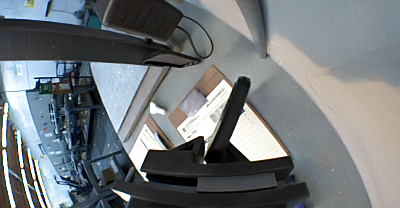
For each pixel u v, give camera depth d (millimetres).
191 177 63
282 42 127
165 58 302
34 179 4784
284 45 130
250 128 290
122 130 586
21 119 4223
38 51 129
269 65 259
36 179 5372
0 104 2728
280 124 250
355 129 73
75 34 163
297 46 100
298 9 54
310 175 196
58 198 6154
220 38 322
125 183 61
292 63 159
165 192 54
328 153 174
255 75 280
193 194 51
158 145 485
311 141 204
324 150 182
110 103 617
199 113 371
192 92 358
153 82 427
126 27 81
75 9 3714
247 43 283
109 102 625
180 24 392
